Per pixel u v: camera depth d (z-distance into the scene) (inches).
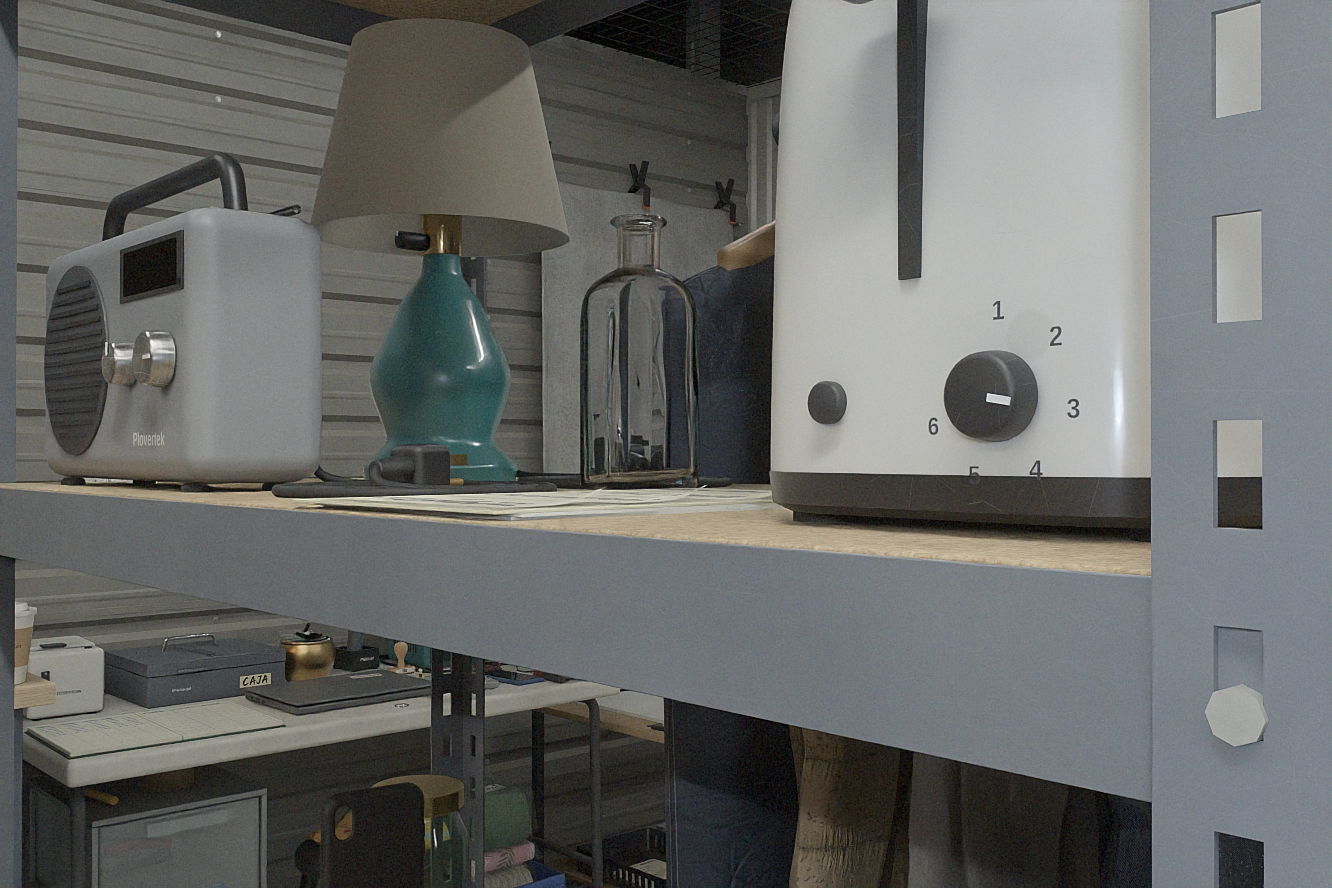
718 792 40.73
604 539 14.48
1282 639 8.85
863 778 39.10
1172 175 9.46
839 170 14.90
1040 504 12.78
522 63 37.57
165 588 24.19
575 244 139.65
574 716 124.89
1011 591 10.54
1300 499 8.77
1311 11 8.74
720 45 172.85
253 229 27.73
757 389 42.65
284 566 20.47
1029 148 12.95
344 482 27.70
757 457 42.52
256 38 118.77
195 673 102.97
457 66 35.88
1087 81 12.60
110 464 30.60
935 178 13.81
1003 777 35.66
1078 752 10.08
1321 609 8.66
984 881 35.01
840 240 14.85
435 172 35.04
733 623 12.94
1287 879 8.81
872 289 14.44
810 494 15.17
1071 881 39.38
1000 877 35.63
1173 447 9.44
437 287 37.68
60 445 32.94
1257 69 12.70
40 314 105.05
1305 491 8.74
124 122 109.85
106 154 109.10
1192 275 9.34
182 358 27.20
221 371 27.18
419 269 129.75
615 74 148.76
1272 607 8.90
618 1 39.60
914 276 13.90
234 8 40.23
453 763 45.67
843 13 15.01
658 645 13.78
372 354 126.01
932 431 13.74
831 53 15.12
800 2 15.84
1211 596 9.22
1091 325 12.50
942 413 13.65
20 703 75.92
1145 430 12.29
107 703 102.58
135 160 110.51
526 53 38.06
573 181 143.45
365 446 125.44
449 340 36.91
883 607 11.52
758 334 43.01
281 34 119.68
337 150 36.39
